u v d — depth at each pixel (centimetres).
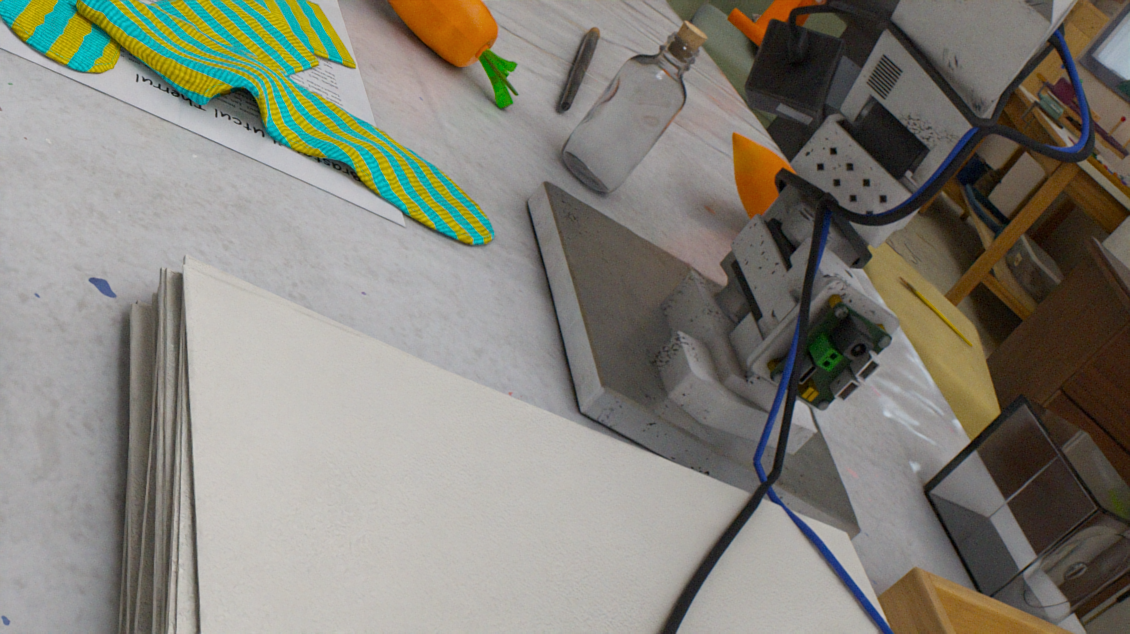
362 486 30.5
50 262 36.5
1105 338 178.6
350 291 42.7
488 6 79.1
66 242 37.7
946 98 38.8
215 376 31.5
